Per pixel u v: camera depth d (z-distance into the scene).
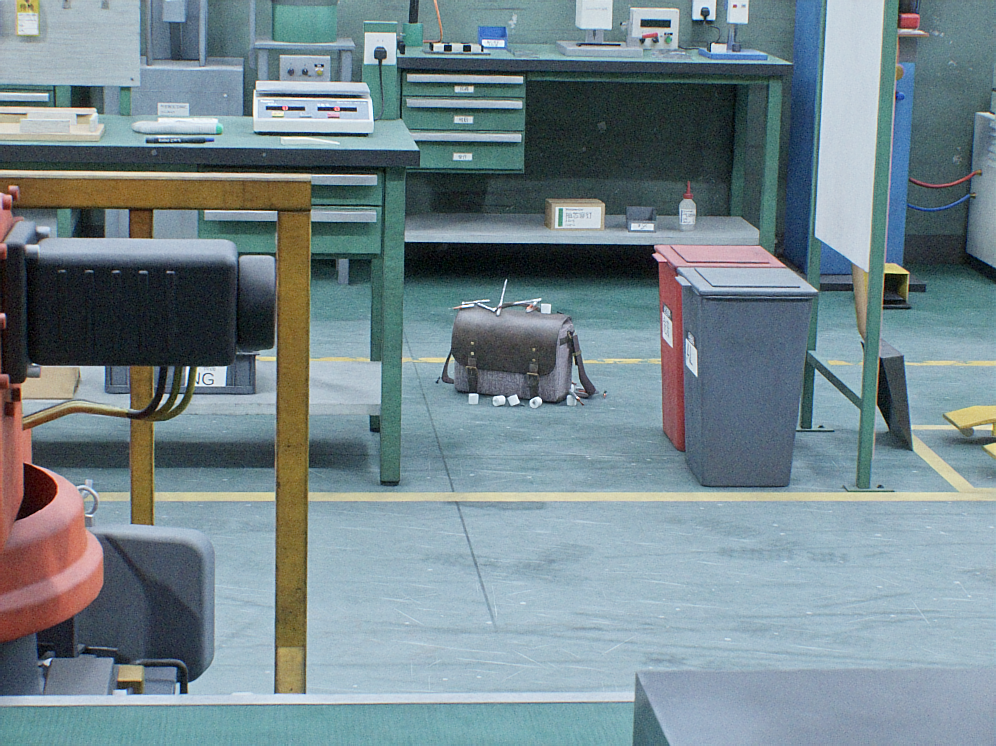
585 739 2.020
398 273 5.934
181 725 2.026
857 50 6.185
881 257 6.000
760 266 6.357
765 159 8.832
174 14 8.684
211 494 5.922
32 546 2.300
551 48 9.149
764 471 6.122
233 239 5.877
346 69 8.728
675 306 6.395
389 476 6.039
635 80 8.727
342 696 2.119
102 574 2.436
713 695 1.419
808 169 9.153
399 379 5.990
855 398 6.173
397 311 5.954
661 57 8.807
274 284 2.204
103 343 2.181
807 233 9.164
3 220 2.176
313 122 6.046
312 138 5.916
